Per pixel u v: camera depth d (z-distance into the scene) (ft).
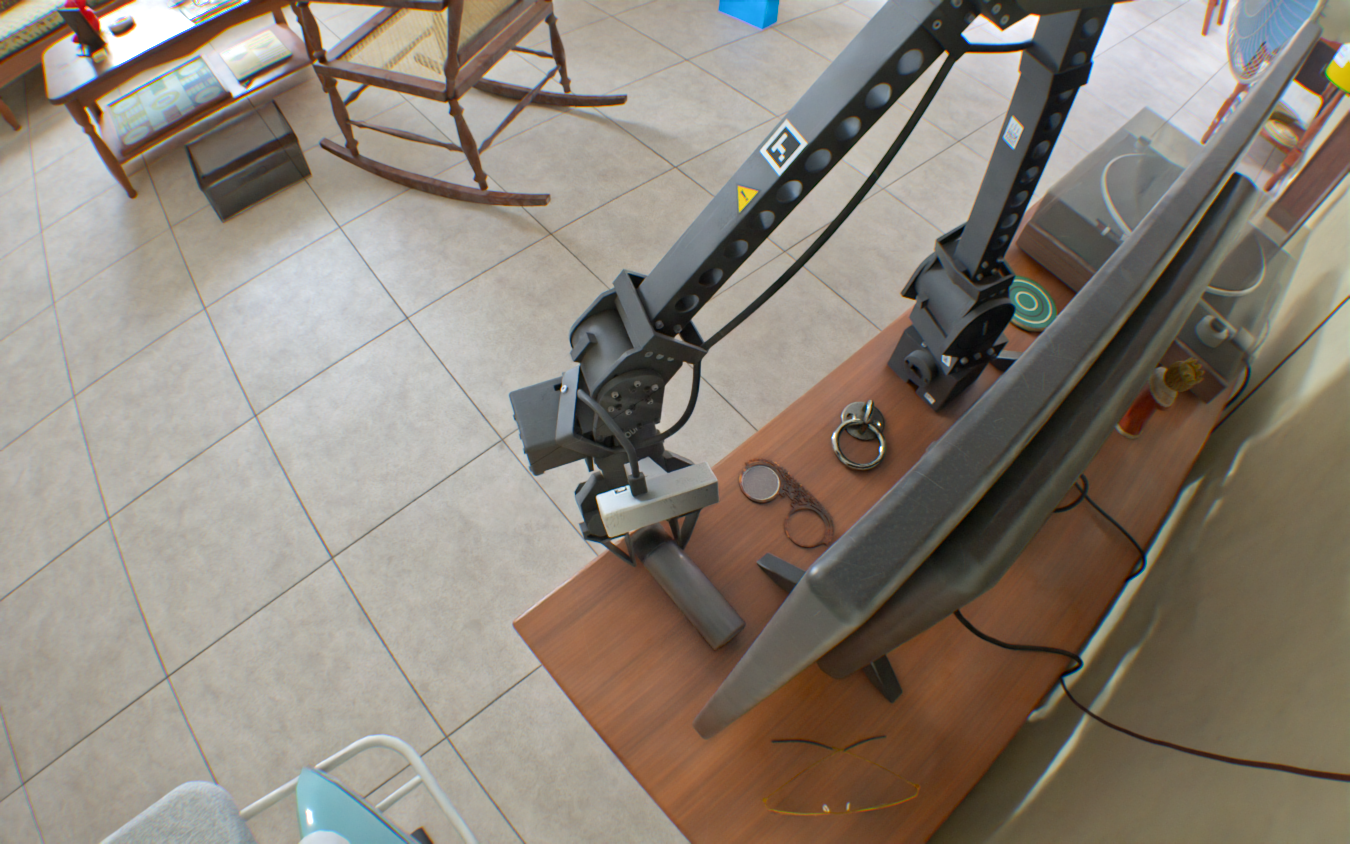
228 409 4.834
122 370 4.990
